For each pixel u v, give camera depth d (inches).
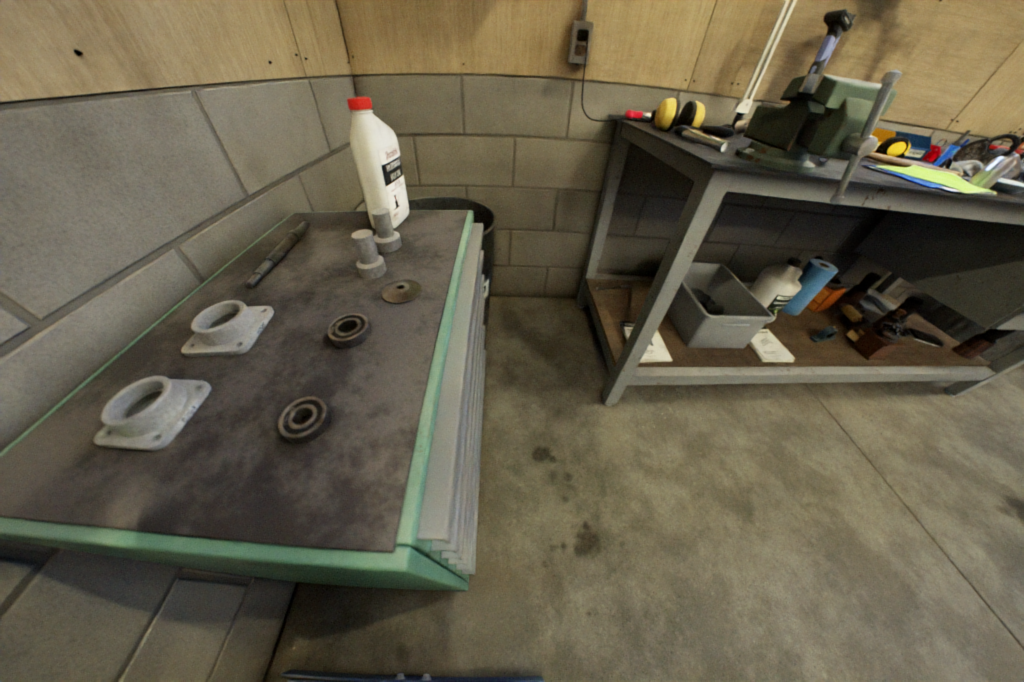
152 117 14.59
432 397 12.37
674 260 26.86
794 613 26.62
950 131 39.36
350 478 9.65
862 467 38.00
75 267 11.88
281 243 19.94
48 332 11.02
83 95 12.02
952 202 22.08
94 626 12.06
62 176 11.21
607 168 44.08
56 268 11.23
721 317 38.99
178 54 15.53
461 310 17.83
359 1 31.03
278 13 22.87
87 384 11.58
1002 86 34.80
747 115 39.49
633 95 38.37
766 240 54.19
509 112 40.14
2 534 7.54
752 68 35.48
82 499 8.33
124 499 8.47
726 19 32.10
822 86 16.08
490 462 38.48
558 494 35.72
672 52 34.73
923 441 40.99
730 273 47.88
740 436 41.71
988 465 37.97
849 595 27.50
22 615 9.85
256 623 21.99
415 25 32.89
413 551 8.69
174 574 16.06
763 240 54.20
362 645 24.52
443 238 22.43
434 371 13.37
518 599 27.81
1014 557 29.36
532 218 51.96
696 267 50.73
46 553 10.77
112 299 13.37
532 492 35.83
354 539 8.33
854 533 31.88
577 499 35.30
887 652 24.09
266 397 11.74
